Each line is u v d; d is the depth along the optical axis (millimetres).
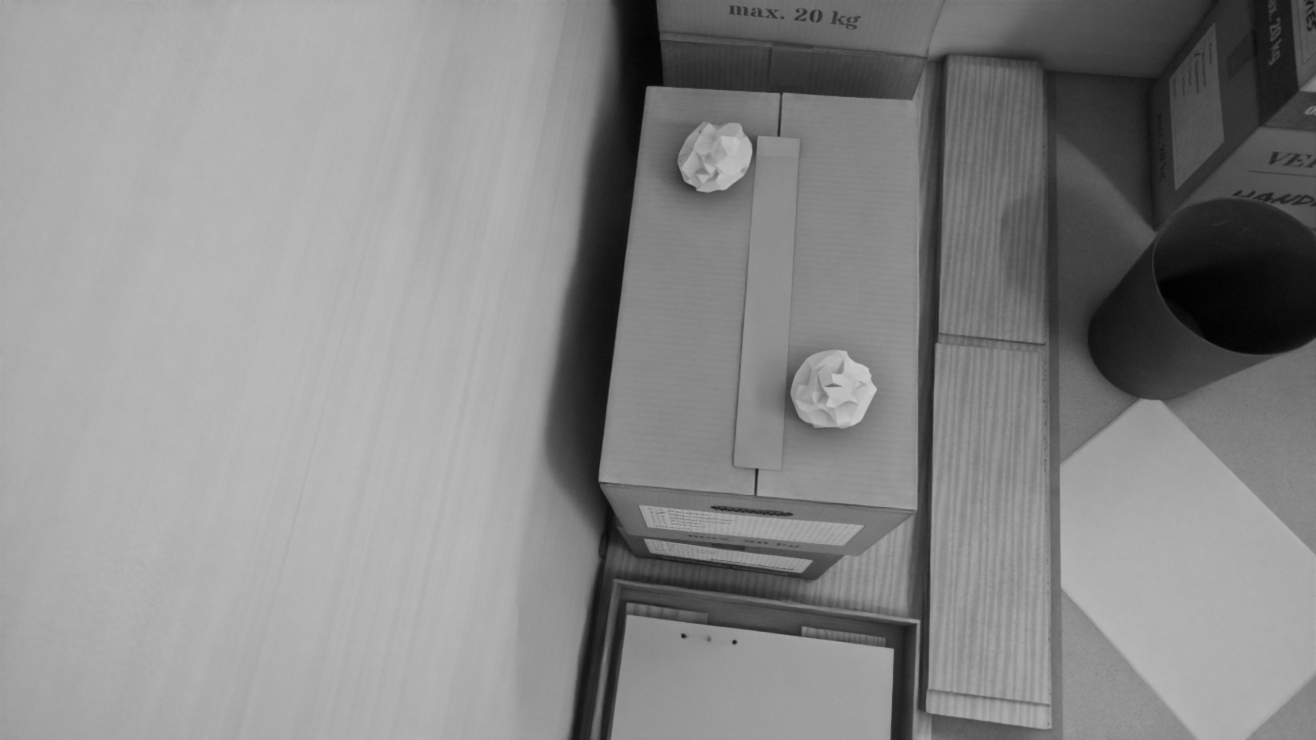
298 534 447
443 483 667
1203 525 1565
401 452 575
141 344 314
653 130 1041
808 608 1449
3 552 264
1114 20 1732
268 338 398
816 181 1008
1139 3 1684
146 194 308
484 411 755
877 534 1026
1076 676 1495
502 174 731
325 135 429
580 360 1180
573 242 1049
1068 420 1639
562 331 1042
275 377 408
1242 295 1561
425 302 588
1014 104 1809
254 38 362
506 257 771
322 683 493
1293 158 1480
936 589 1505
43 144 262
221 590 382
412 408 586
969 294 1678
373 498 537
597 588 1584
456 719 771
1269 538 1553
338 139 443
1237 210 1445
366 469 522
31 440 270
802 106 1041
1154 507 1580
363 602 539
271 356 402
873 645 1496
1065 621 1525
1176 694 1478
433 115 565
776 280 968
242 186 365
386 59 487
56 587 287
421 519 627
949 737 1472
